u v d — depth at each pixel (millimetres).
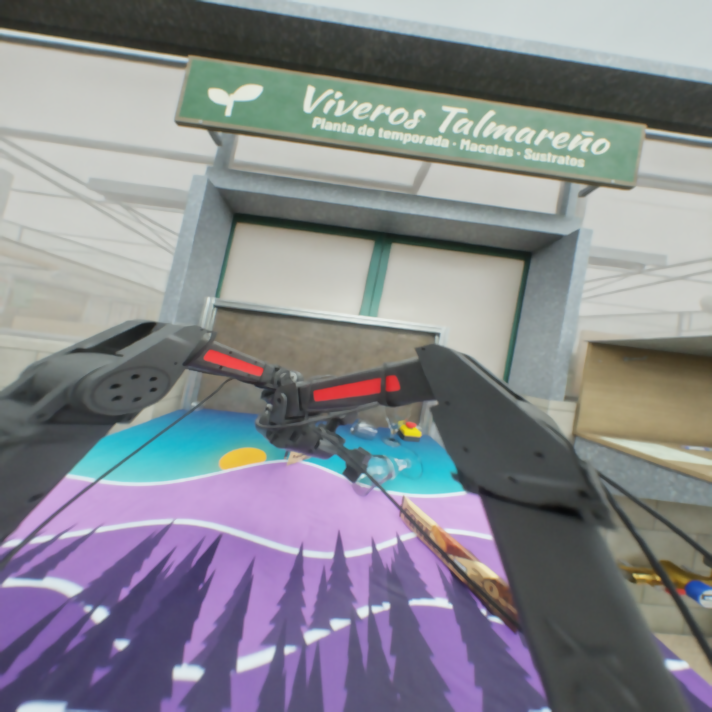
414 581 278
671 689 71
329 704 173
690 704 197
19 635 191
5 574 234
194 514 342
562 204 900
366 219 903
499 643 225
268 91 696
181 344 183
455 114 713
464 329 1025
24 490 123
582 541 88
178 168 861
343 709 172
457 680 195
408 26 690
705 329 914
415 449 695
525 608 96
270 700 172
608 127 729
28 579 232
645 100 829
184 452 518
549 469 88
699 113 845
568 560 90
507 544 104
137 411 171
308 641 209
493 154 714
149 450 509
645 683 73
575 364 891
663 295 914
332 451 314
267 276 1002
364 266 1018
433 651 213
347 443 680
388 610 243
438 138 709
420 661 204
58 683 168
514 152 716
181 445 549
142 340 169
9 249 832
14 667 173
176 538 299
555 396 782
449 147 710
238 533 318
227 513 352
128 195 852
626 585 81
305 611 233
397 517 387
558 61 754
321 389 232
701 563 783
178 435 601
